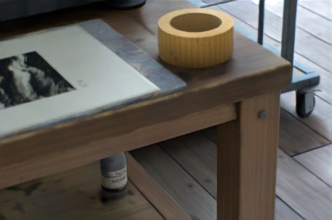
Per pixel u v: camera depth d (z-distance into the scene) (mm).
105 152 1044
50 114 971
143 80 1050
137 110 1005
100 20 1244
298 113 2269
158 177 2034
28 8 1198
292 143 2170
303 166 2070
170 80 1049
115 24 1244
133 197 1555
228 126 1163
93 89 1029
